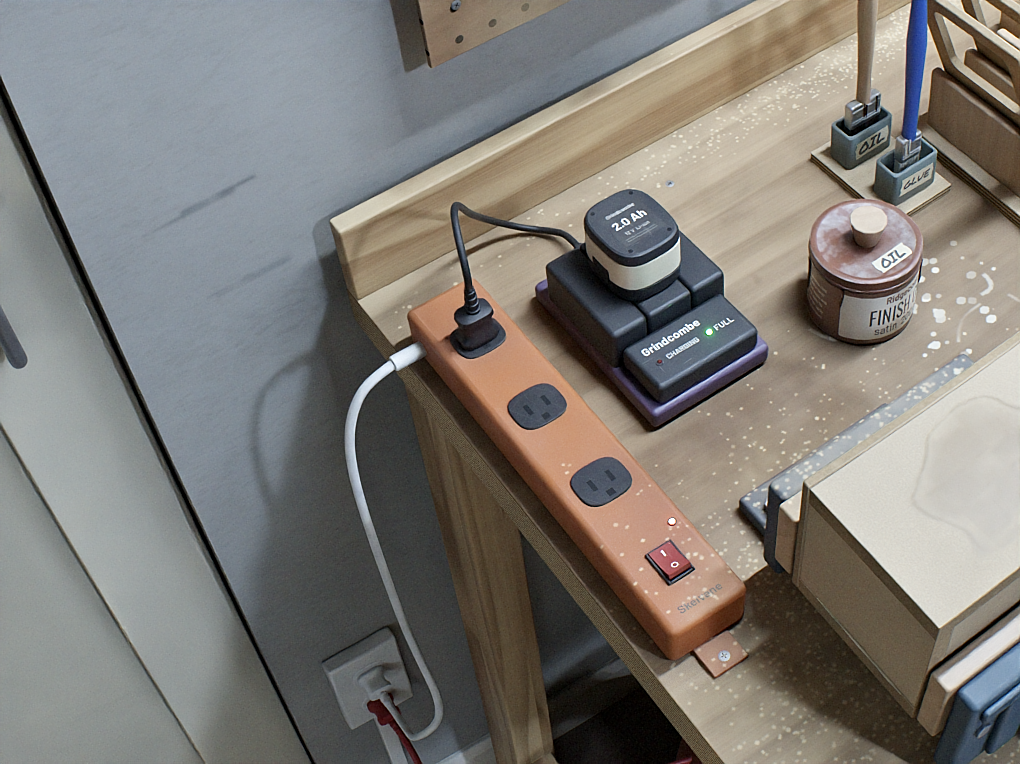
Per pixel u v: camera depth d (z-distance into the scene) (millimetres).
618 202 949
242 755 1461
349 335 1126
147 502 1163
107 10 863
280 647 1336
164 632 1275
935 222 1000
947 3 916
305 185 1016
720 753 774
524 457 901
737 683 801
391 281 1066
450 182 1034
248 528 1209
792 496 776
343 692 1401
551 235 1068
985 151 995
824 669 794
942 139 1036
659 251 919
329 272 1076
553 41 1043
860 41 975
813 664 798
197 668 1331
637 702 1720
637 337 942
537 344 1003
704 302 952
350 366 1147
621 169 1099
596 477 875
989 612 681
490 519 1193
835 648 801
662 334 940
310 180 1015
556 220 1077
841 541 716
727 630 822
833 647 802
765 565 850
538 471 891
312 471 1203
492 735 1570
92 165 924
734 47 1090
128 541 1181
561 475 883
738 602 809
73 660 1253
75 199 933
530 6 977
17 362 959
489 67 1030
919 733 752
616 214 942
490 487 963
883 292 905
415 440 1241
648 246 918
